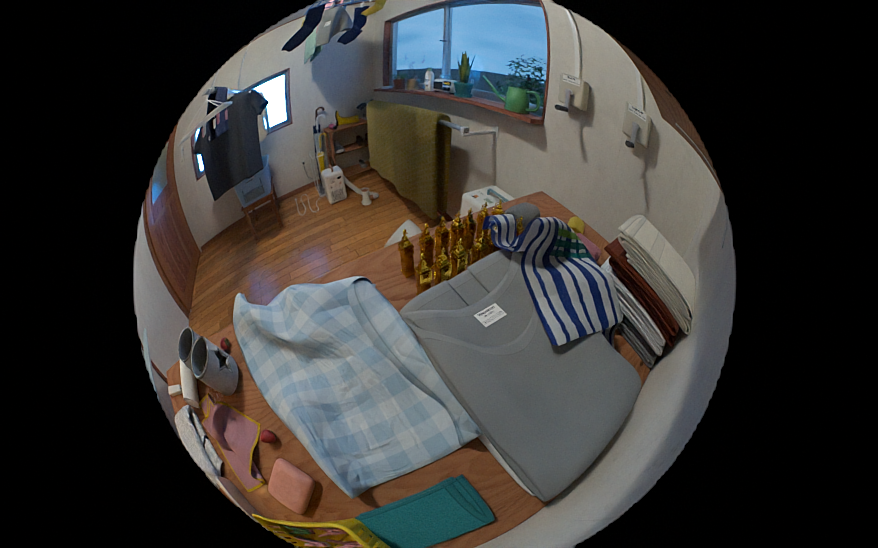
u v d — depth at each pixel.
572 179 0.839
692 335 0.174
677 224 0.455
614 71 0.320
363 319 0.326
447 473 0.227
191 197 1.219
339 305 0.351
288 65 1.060
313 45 0.688
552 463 0.158
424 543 0.131
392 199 2.034
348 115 1.924
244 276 1.458
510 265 0.344
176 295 0.973
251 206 1.501
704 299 0.171
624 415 0.177
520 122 0.901
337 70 1.446
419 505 0.182
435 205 1.429
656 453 0.074
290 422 0.220
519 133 0.945
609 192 0.707
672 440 0.060
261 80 0.988
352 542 0.115
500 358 0.256
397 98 1.595
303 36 0.325
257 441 0.211
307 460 0.217
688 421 0.050
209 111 0.387
